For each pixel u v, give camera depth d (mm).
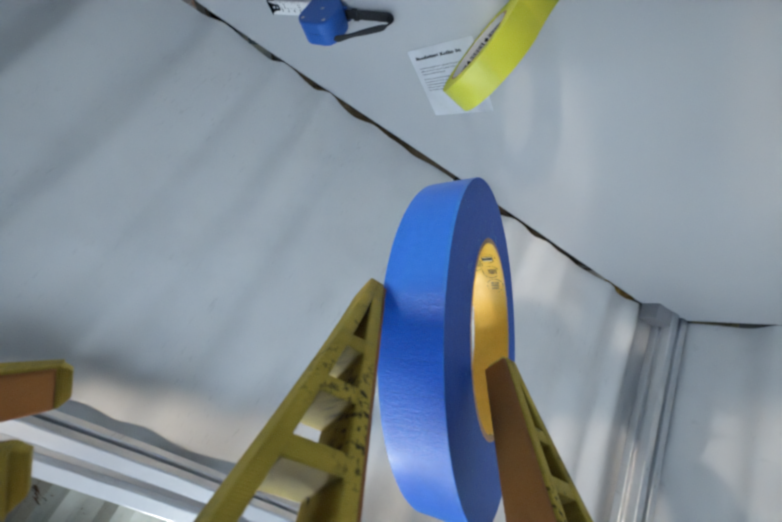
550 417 581
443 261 81
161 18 496
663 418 584
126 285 414
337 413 54
